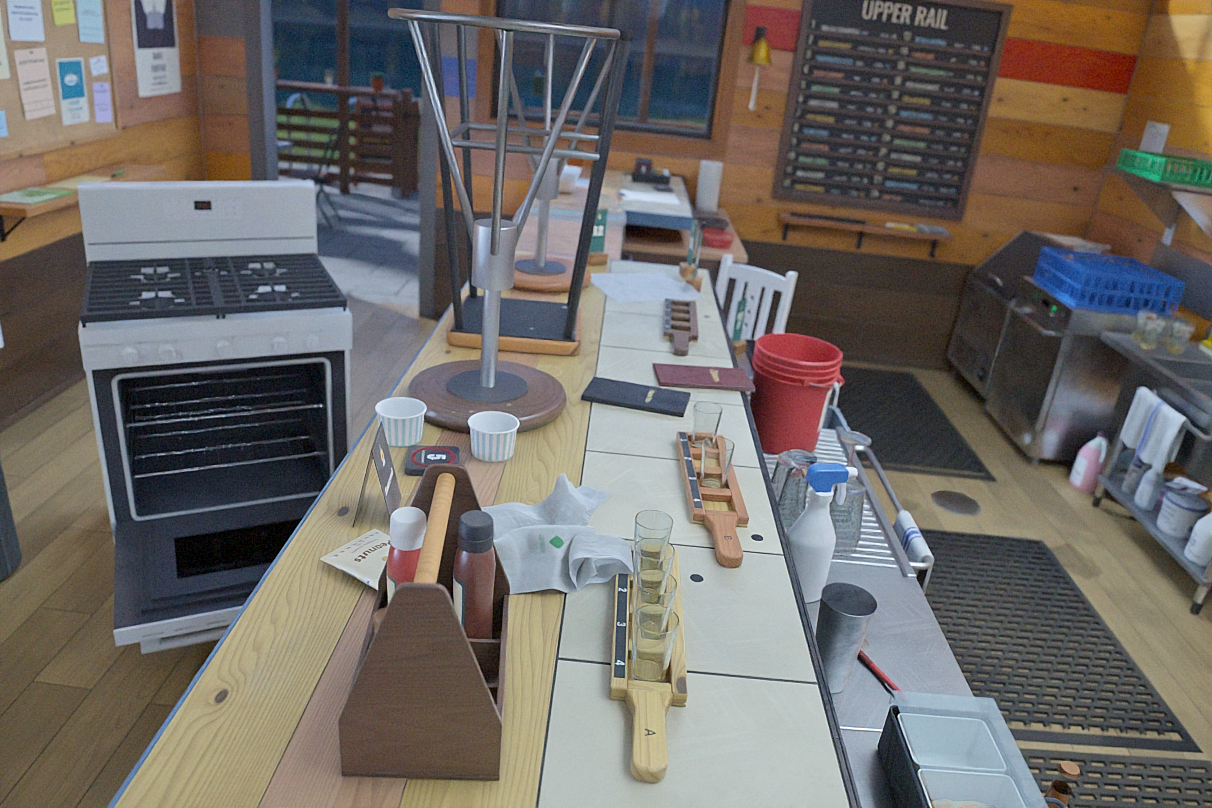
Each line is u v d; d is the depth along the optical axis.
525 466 1.581
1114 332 3.940
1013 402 4.458
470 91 4.925
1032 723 2.572
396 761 0.896
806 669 1.136
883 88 4.826
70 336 4.002
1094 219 5.054
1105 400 4.122
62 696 2.285
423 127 5.013
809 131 4.925
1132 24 4.640
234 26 4.818
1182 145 4.258
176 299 2.534
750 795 0.933
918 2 4.636
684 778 0.947
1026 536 3.635
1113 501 4.021
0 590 2.653
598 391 1.908
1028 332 4.367
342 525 1.342
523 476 1.545
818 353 2.313
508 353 2.103
